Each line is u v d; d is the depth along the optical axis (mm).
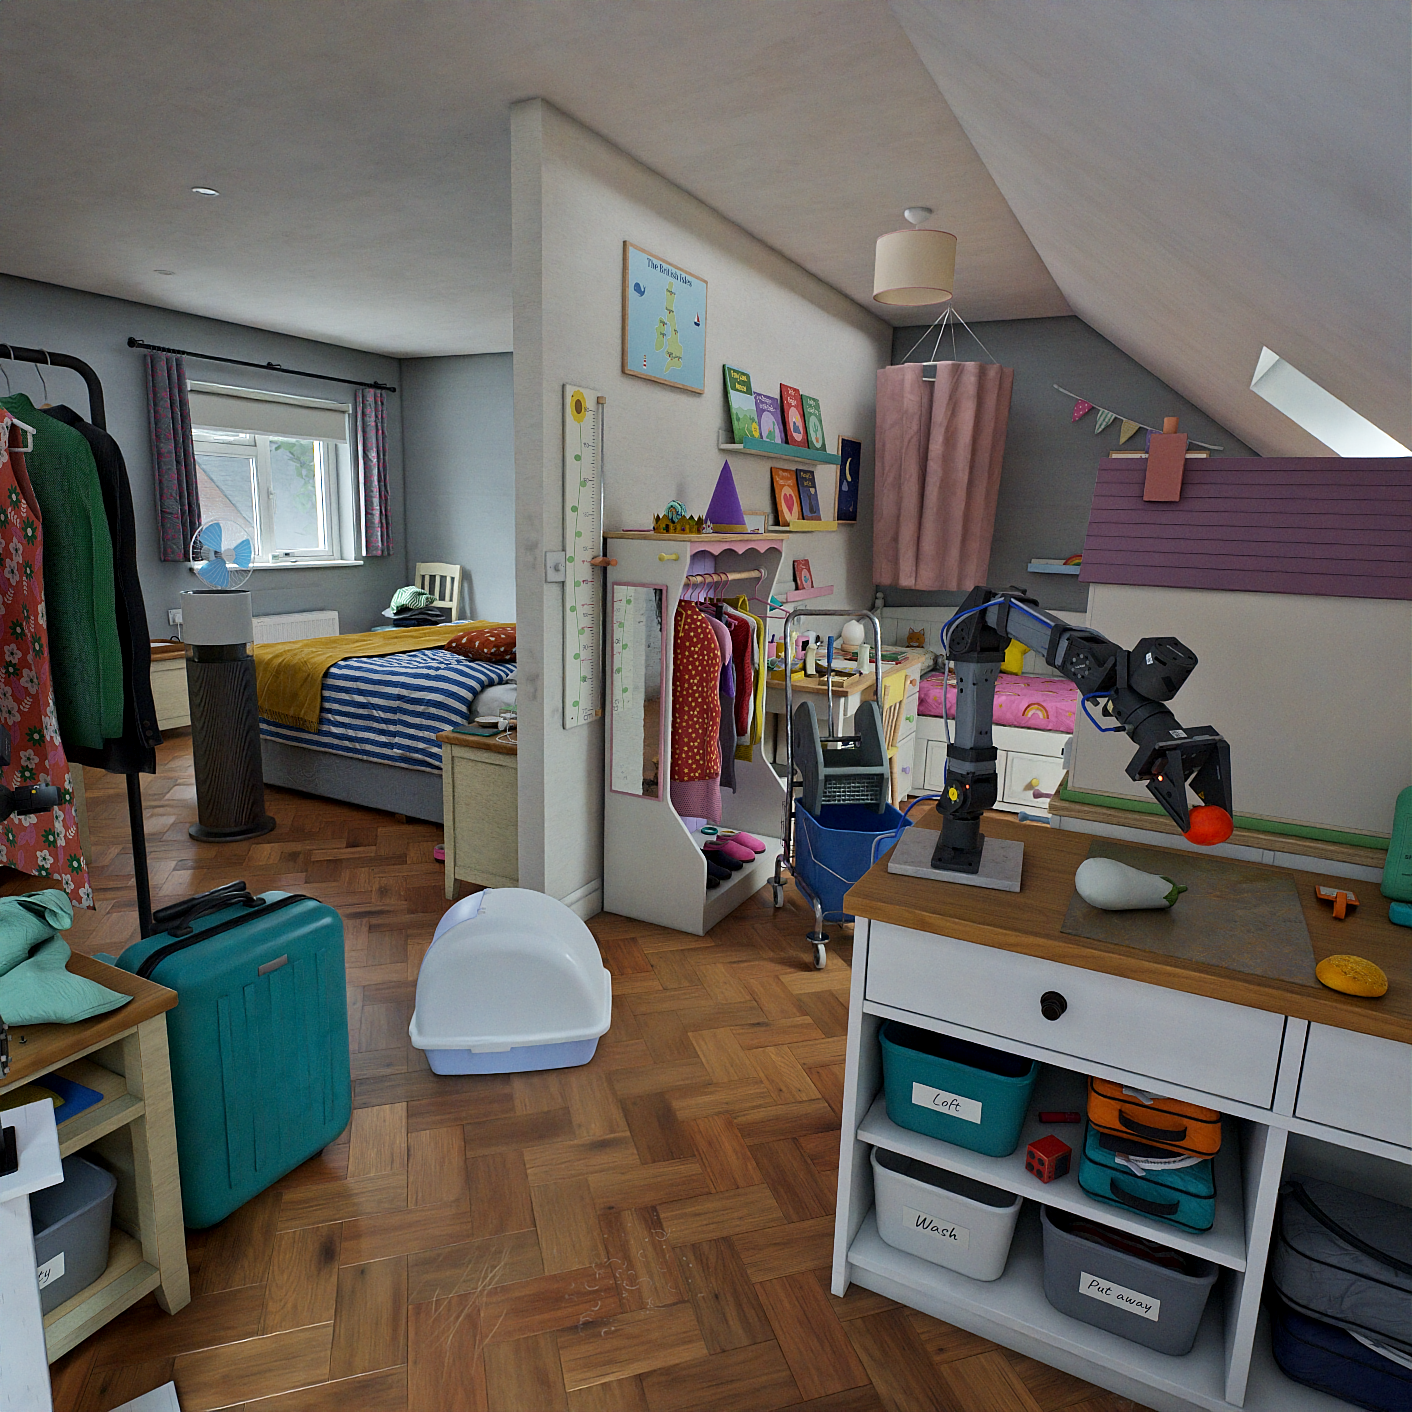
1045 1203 1433
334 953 1842
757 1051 2345
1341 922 1412
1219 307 2259
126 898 3128
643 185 2883
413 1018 2248
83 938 2839
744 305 3570
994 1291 1533
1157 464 1730
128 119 2663
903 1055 1532
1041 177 2379
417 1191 1834
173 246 3987
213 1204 1667
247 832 3718
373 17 2058
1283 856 1663
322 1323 1537
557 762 2838
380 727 3876
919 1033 1784
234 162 2969
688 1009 2533
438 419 6751
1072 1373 1484
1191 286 2271
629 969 2743
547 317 2552
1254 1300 1314
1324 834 1652
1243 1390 1342
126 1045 1452
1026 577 5059
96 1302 1449
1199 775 1206
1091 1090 1450
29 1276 1056
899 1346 1525
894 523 4635
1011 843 1662
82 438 1691
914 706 4327
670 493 3245
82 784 3361
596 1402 1414
